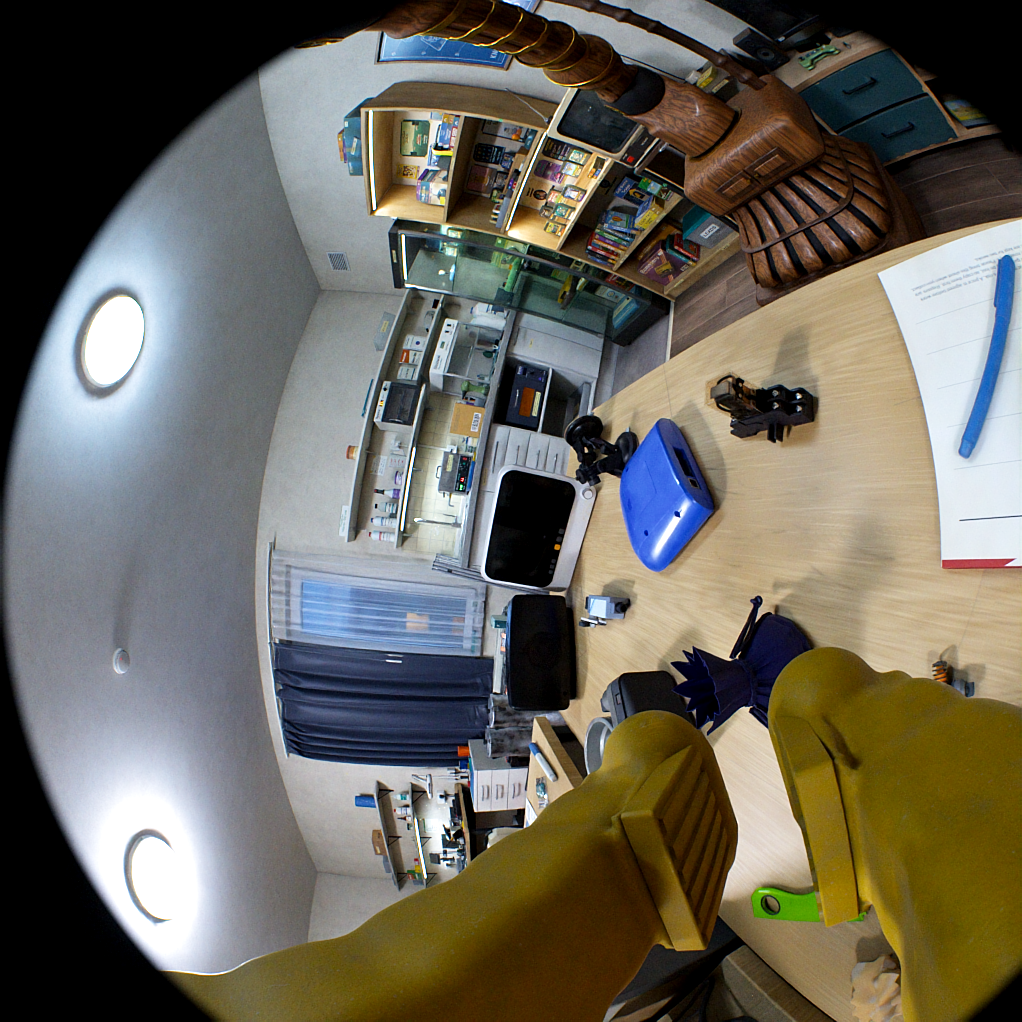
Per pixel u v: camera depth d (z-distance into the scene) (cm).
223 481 131.5
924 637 13.3
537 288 196.8
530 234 128.0
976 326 8.3
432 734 249.0
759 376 26.3
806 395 20.8
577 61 14.6
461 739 255.7
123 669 46.9
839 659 5.4
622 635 44.1
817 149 24.2
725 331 30.3
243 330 105.0
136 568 62.4
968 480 10.8
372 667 224.9
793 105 18.5
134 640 58.5
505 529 55.1
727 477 29.8
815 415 21.2
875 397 16.5
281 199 68.3
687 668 18.4
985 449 9.7
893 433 15.6
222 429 118.5
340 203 94.7
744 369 28.0
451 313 225.4
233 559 154.2
